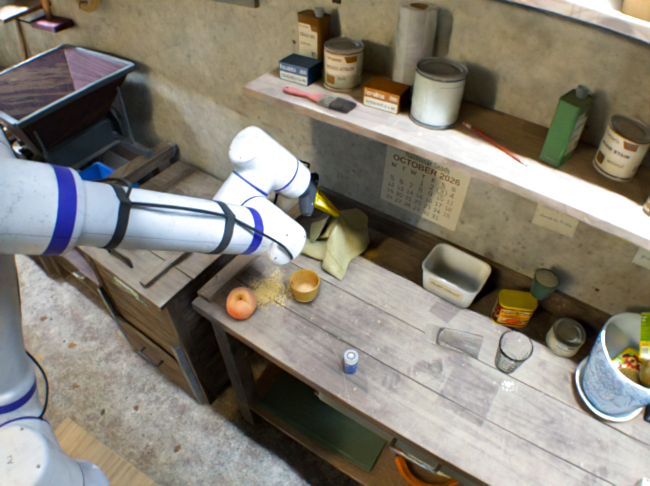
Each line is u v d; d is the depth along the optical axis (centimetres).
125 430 170.8
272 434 172.4
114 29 158.3
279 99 97.5
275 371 171.7
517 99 91.6
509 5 80.6
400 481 142.0
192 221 74.0
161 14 138.7
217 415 177.5
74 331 204.1
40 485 70.8
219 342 134.5
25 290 220.9
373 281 125.5
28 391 81.1
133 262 140.0
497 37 86.0
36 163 54.7
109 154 225.6
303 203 114.1
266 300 120.4
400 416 97.4
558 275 112.0
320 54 105.7
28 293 219.6
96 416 174.3
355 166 131.5
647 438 90.5
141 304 150.1
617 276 101.3
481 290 123.3
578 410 97.2
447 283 114.4
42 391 180.6
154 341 172.1
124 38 158.1
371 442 151.2
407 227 131.1
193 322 148.2
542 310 118.2
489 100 95.6
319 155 137.4
